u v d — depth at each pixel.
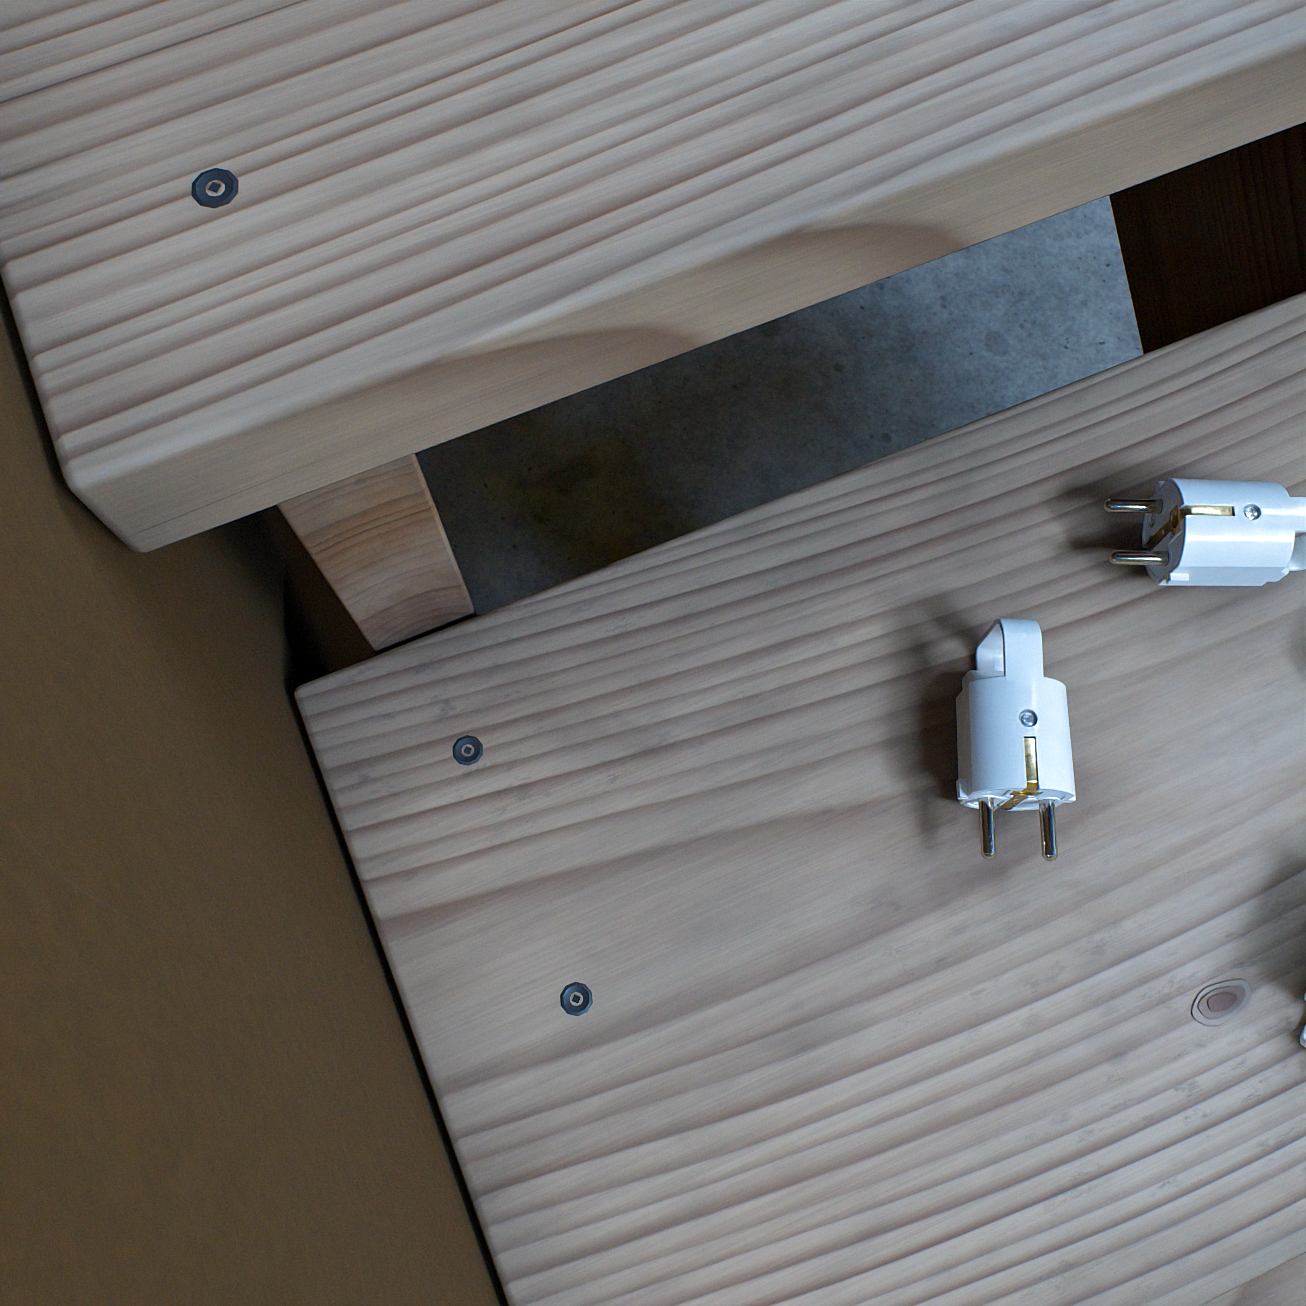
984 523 0.439
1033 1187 0.372
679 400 1.301
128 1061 0.174
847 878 0.400
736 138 0.272
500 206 0.266
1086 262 1.356
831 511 0.440
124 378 0.253
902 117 0.274
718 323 0.290
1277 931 0.396
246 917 0.264
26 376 0.263
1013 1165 0.374
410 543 0.364
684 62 0.278
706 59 0.279
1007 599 0.430
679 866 0.401
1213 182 0.547
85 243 0.263
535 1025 0.386
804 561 0.434
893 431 1.291
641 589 0.431
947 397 1.304
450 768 0.411
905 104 0.275
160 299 0.259
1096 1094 0.380
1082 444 0.449
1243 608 0.430
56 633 0.216
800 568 0.433
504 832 0.404
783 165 0.270
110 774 0.215
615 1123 0.377
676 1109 0.378
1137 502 0.419
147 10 0.282
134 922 0.198
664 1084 0.381
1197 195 0.560
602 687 0.420
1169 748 0.414
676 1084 0.381
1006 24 0.282
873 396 1.304
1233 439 0.450
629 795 0.408
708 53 0.279
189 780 0.263
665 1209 0.370
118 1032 0.175
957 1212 0.370
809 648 0.424
